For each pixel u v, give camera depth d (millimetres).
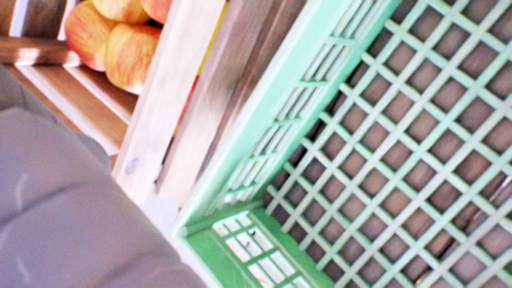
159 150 426
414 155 422
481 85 385
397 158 440
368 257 458
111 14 531
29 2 560
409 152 433
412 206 428
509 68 380
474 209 407
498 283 403
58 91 550
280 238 502
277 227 514
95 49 553
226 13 399
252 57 461
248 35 423
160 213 1783
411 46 421
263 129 408
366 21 406
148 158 421
